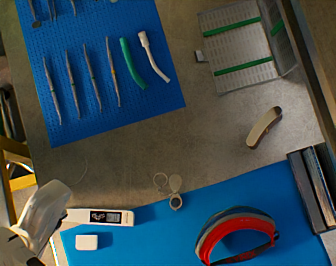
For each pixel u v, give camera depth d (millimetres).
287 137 1231
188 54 1287
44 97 1307
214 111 1259
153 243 1226
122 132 1275
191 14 1302
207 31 1285
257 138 1132
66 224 1255
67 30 1328
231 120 1251
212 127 1253
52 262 2152
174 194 1231
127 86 1288
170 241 1222
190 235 1220
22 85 1321
